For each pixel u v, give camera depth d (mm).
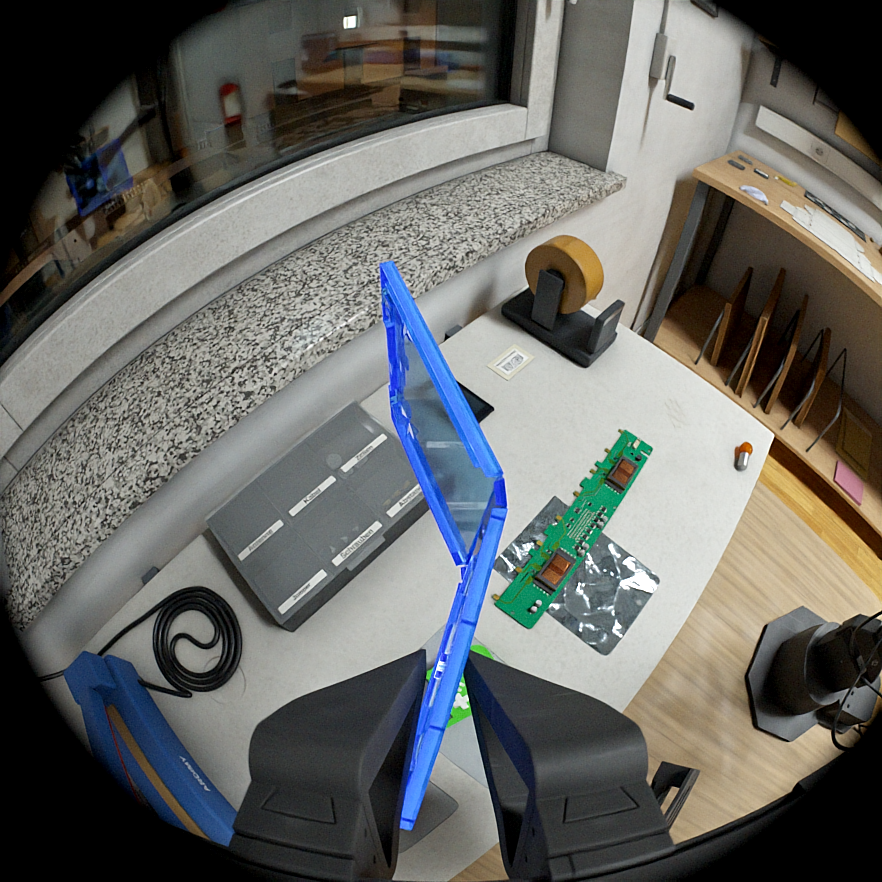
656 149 898
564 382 644
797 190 1190
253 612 439
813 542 570
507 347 679
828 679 367
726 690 450
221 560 470
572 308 632
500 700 81
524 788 79
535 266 629
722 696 446
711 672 468
